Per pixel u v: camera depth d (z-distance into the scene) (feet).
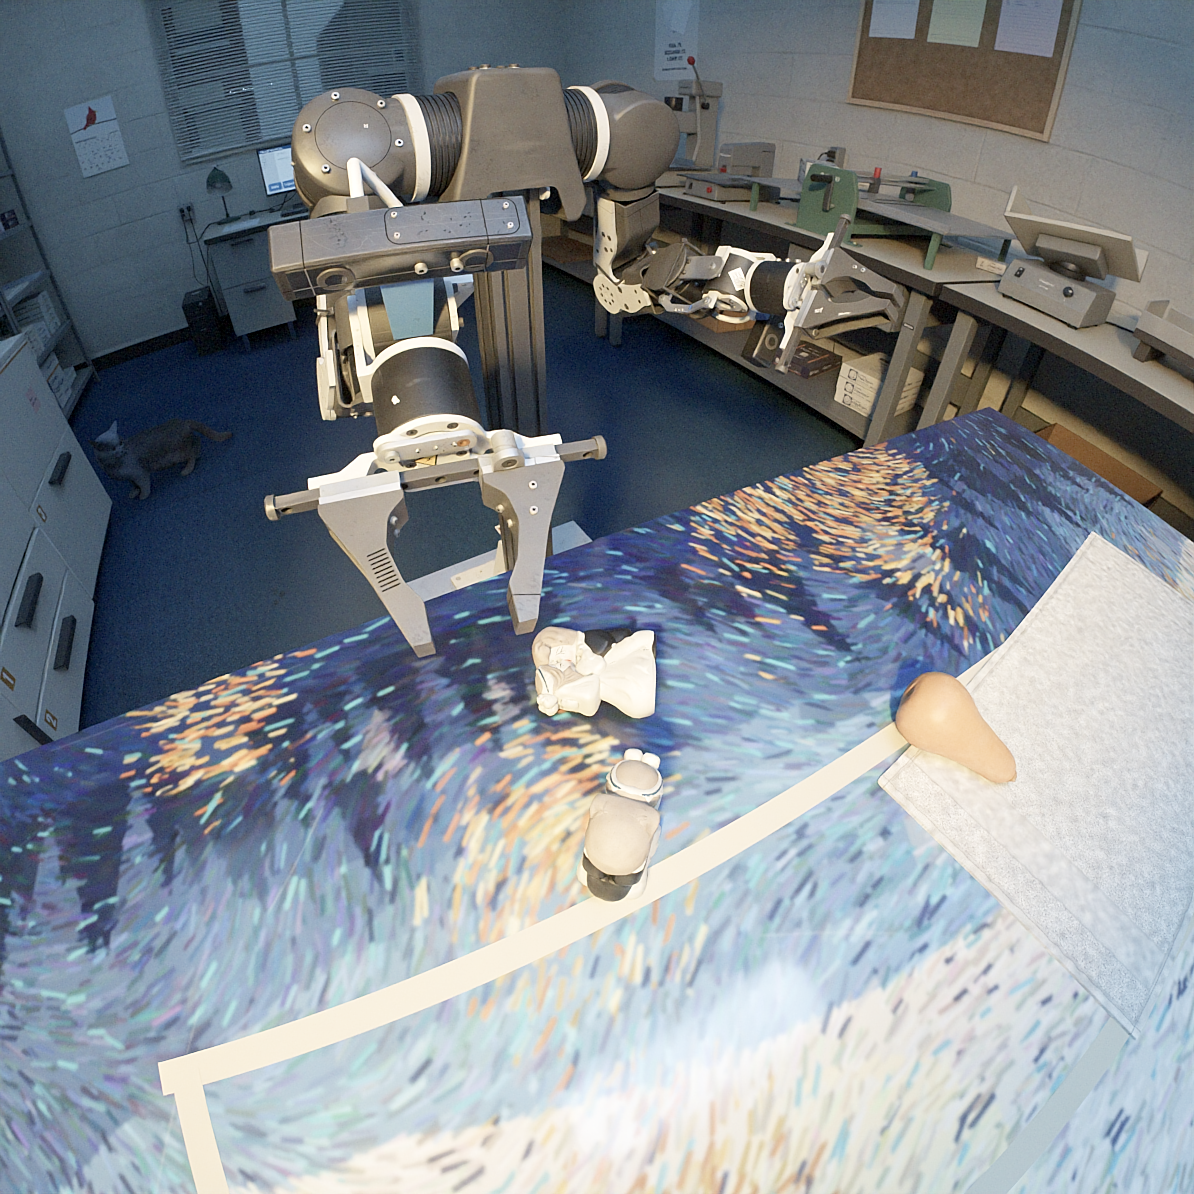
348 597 5.478
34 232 7.749
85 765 1.401
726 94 7.740
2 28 5.477
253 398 8.799
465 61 10.144
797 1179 0.781
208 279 10.768
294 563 5.843
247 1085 0.893
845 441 7.520
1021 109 4.279
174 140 8.604
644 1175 0.810
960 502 2.261
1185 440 4.228
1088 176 4.062
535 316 2.026
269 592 5.539
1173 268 3.723
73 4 5.927
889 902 1.164
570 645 1.588
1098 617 1.753
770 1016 1.014
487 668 1.678
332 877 1.235
